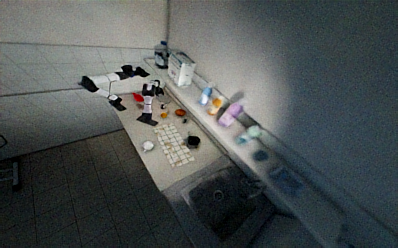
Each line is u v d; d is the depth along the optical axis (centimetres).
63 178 139.3
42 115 116.1
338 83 43.5
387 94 36.9
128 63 113.7
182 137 119.8
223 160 113.7
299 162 66.5
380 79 36.7
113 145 177.5
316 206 58.7
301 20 43.7
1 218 110.3
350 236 62.9
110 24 85.4
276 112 65.0
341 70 41.7
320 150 57.0
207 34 76.9
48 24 72.3
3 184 124.8
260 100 69.0
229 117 70.7
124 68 99.5
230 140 73.5
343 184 55.8
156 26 99.9
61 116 126.7
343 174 54.2
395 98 36.1
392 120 38.2
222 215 97.4
